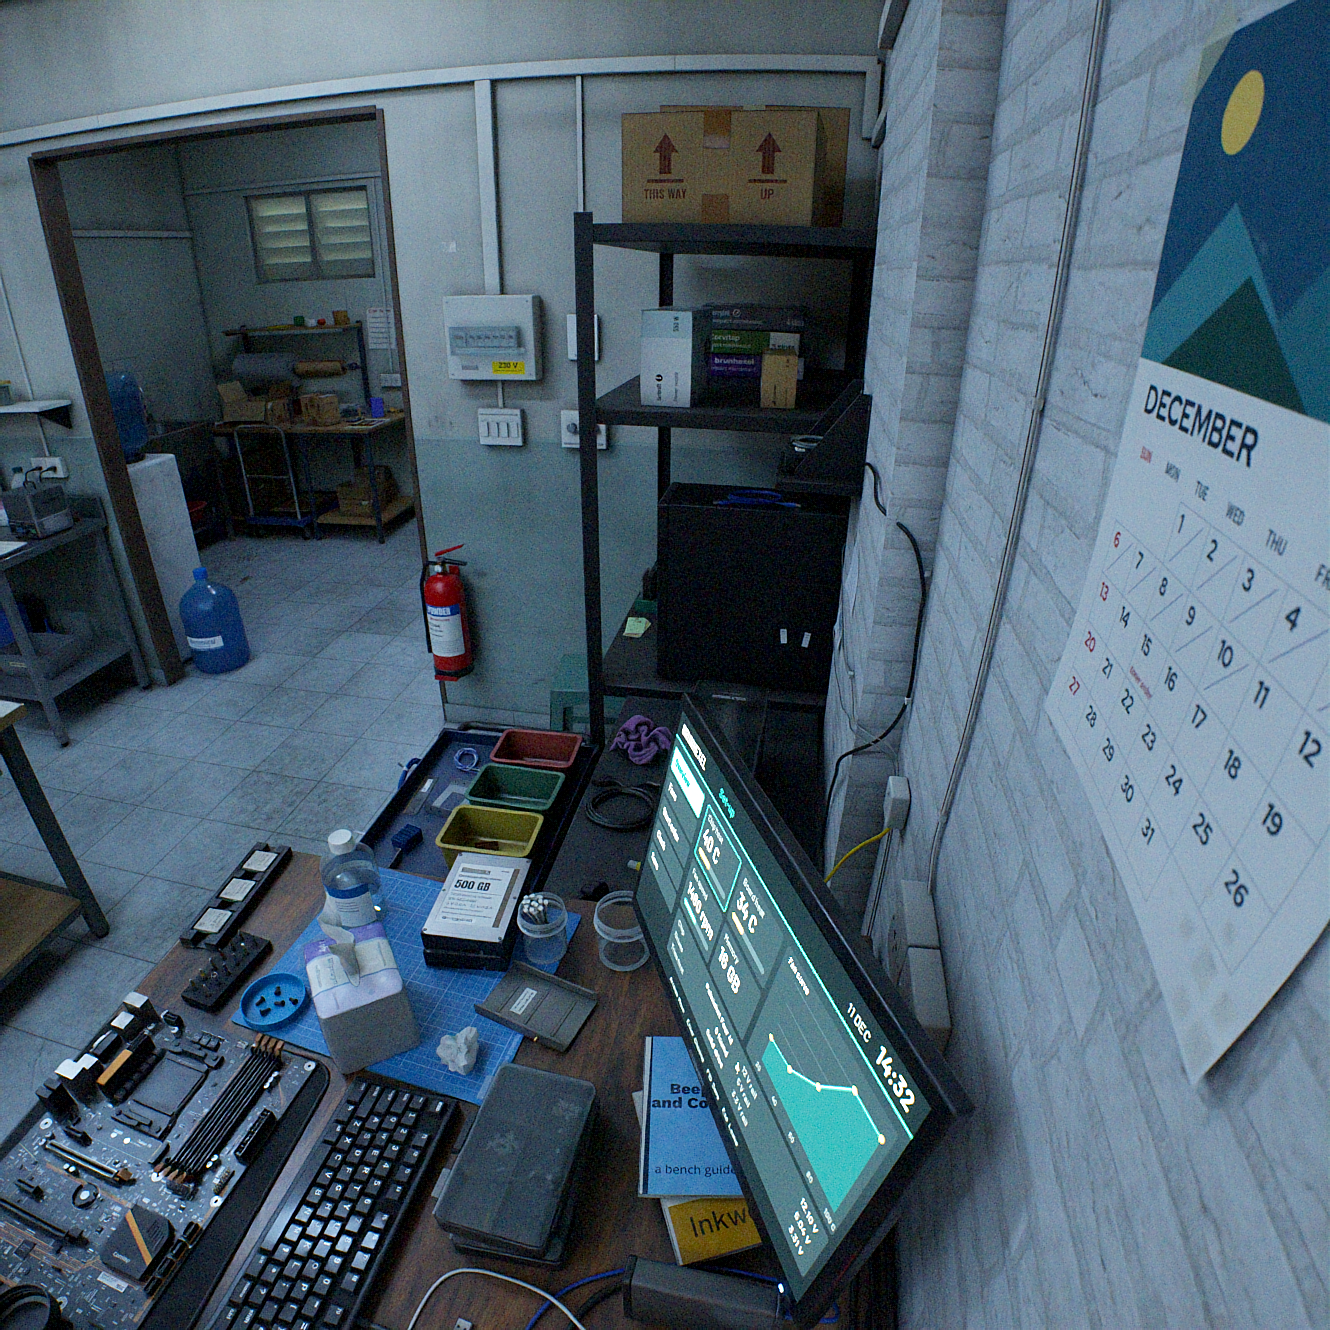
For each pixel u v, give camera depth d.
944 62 0.638
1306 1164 0.180
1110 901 0.333
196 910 2.136
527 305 2.242
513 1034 0.810
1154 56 0.324
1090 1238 0.293
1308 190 0.212
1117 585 0.361
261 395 5.432
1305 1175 0.180
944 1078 0.386
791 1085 0.516
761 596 1.644
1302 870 0.201
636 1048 0.802
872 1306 0.560
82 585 3.147
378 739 2.988
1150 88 0.329
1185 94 0.293
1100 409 0.395
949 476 0.807
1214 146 0.271
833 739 1.351
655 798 1.376
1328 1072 0.179
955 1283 0.455
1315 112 0.207
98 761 2.780
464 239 2.244
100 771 2.723
